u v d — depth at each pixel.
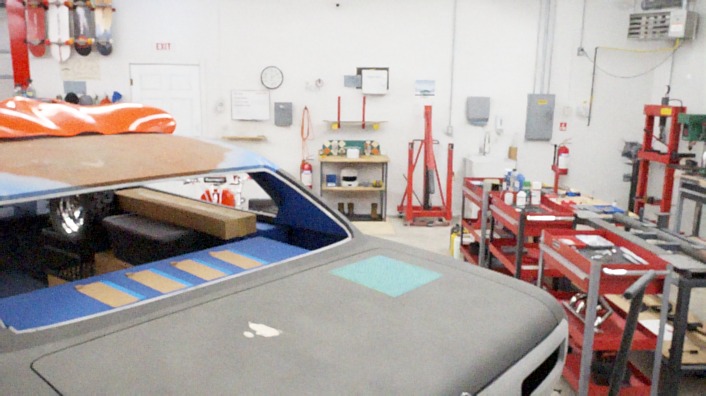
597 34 7.705
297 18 7.474
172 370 1.370
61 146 2.352
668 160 6.803
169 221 3.092
